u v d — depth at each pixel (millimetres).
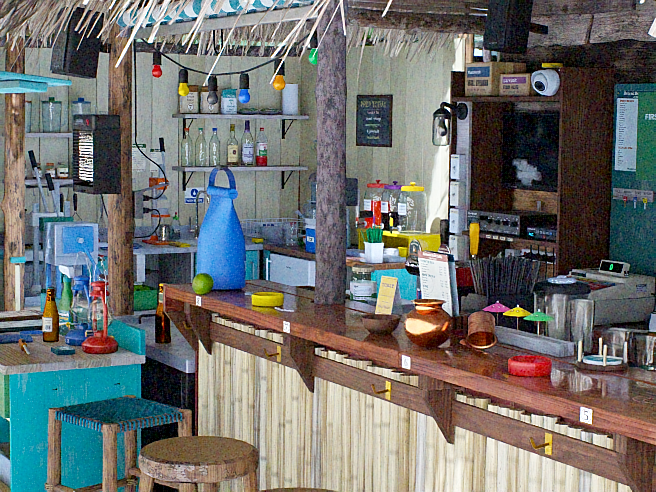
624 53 6278
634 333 5566
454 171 6870
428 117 8548
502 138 6844
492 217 6655
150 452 3927
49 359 4827
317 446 4205
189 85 9402
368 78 9148
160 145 9221
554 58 6709
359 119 9238
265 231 9323
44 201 7720
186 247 8954
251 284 4931
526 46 6610
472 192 6867
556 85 6148
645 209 6098
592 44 6470
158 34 5626
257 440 4551
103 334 4924
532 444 3167
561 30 6626
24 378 4742
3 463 4953
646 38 6115
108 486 4282
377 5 6673
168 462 3835
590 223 6283
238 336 4617
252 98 9796
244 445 4025
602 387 3098
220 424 4793
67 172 9024
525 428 3270
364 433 3963
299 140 10010
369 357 3666
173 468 3823
